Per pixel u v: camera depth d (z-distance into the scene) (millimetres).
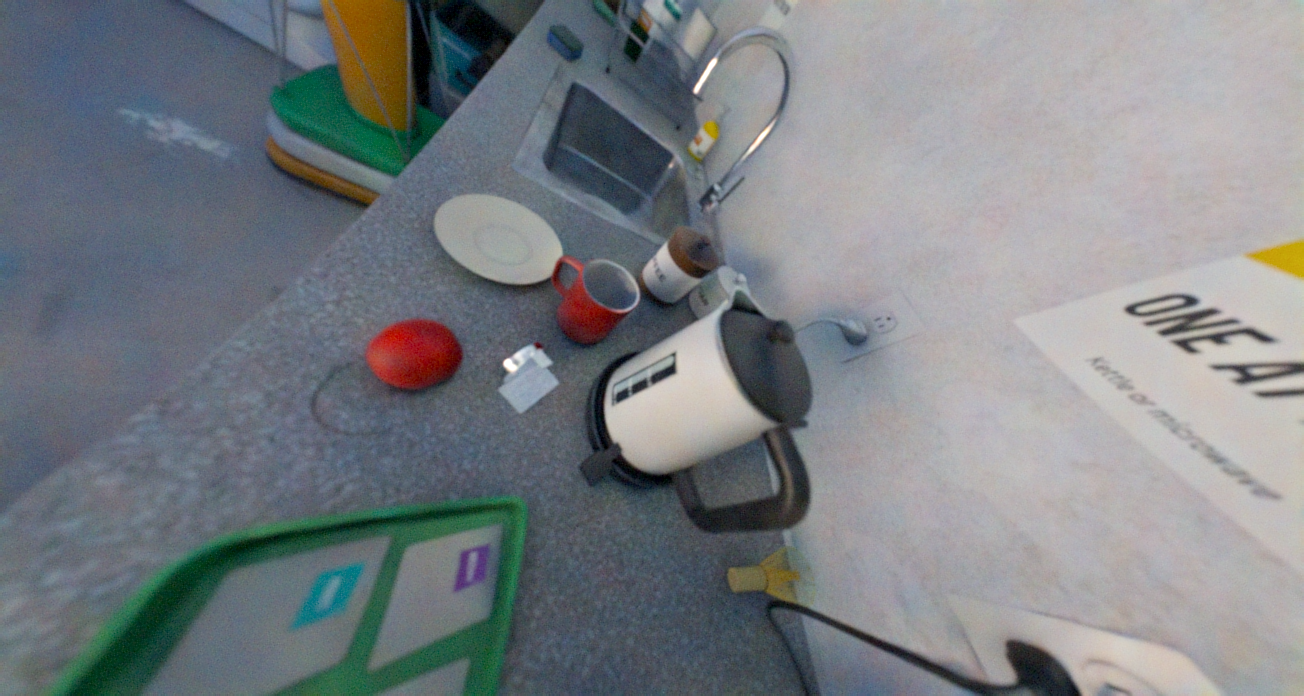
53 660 171
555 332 386
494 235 397
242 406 222
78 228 832
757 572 363
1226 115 292
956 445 336
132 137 960
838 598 383
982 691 232
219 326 846
